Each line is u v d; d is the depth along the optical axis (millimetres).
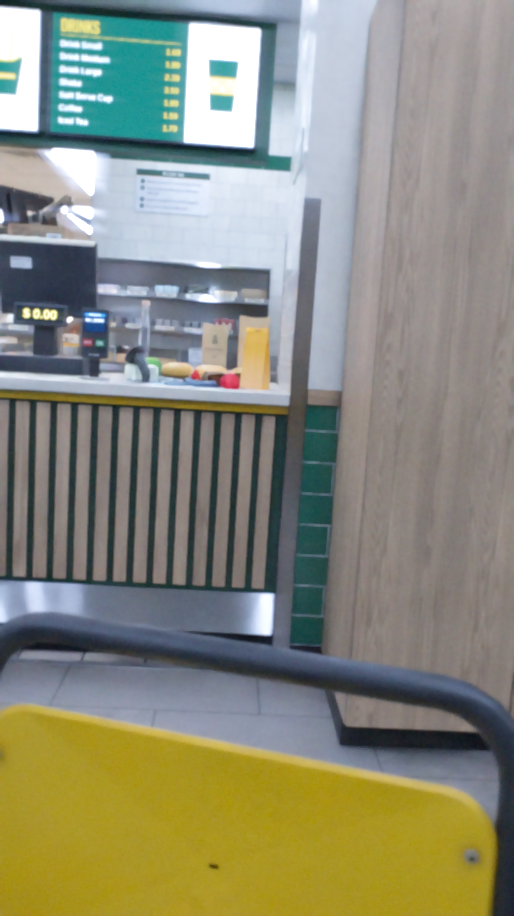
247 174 4962
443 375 1845
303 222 2299
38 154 7181
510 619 1939
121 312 5049
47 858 521
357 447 2020
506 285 1820
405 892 462
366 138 2166
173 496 2450
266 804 489
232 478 2449
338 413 2378
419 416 1857
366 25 2229
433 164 1775
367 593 1916
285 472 2405
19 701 2185
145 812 511
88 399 2382
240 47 3959
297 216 2523
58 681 2329
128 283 5024
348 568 2051
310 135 2266
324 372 2367
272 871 489
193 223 4993
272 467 2449
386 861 467
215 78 3976
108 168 4925
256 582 2482
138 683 2350
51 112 3971
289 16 3911
